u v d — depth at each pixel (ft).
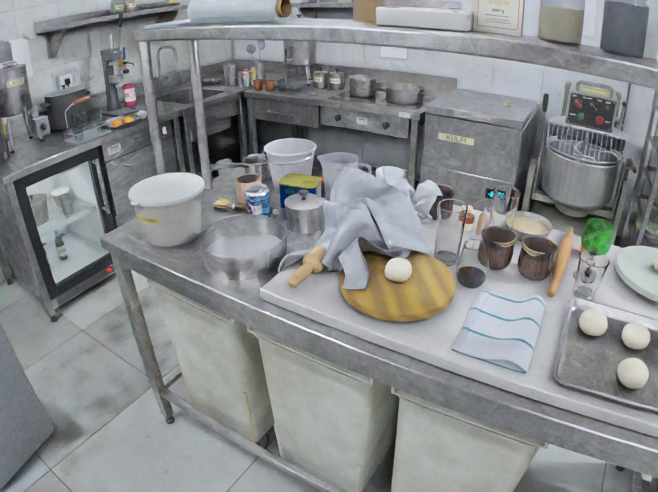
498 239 3.607
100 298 7.906
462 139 7.865
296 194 4.414
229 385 4.501
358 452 3.858
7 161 6.490
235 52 12.498
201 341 4.385
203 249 3.642
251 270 3.586
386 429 4.345
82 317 7.411
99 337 6.980
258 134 13.318
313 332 3.079
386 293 3.071
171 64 10.805
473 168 7.981
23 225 6.386
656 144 6.694
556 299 3.141
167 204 3.799
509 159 7.549
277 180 4.951
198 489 4.720
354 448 3.835
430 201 4.067
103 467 4.862
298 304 3.189
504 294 3.223
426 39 2.569
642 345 2.534
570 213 7.442
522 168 8.364
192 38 3.511
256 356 4.403
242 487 4.775
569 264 3.539
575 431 2.265
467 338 2.802
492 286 3.315
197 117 4.765
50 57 7.975
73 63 8.497
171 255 3.944
